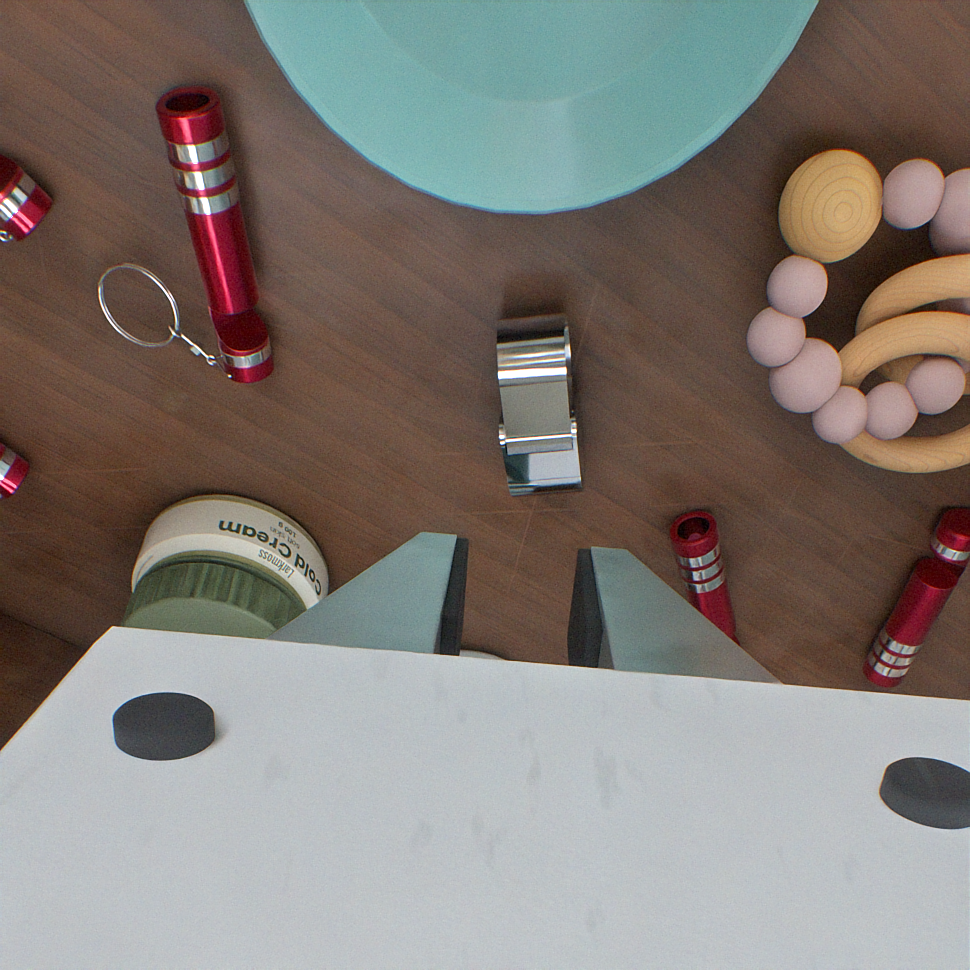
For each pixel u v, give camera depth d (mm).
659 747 71
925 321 279
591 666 140
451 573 151
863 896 58
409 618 132
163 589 357
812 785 68
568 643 168
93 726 67
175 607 355
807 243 269
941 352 282
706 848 61
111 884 54
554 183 271
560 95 266
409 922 53
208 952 50
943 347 280
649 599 145
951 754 73
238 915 53
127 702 67
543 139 270
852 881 59
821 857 61
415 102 265
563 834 61
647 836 61
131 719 65
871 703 79
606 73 262
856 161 261
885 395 290
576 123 267
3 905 52
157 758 64
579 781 66
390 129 265
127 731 64
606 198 270
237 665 77
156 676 74
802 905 57
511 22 254
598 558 160
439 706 73
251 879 55
